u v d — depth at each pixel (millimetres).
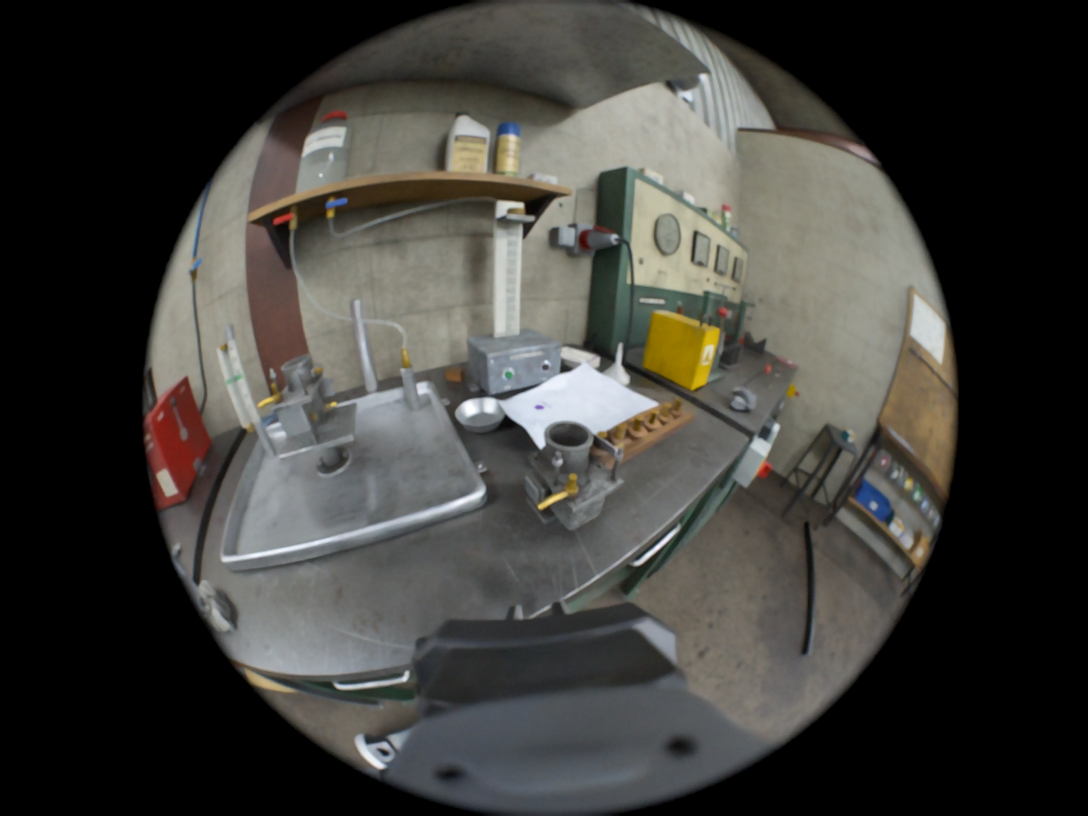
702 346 639
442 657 62
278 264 340
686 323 662
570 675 52
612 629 79
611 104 536
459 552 278
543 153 581
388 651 149
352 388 621
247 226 206
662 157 780
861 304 737
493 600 229
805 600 668
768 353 1370
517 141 436
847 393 997
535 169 604
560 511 290
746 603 799
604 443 314
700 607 848
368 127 277
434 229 564
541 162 598
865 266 595
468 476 380
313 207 280
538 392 641
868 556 632
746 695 368
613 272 824
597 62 231
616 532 318
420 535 289
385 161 376
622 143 667
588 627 82
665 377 785
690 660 627
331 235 406
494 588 243
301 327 462
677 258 920
